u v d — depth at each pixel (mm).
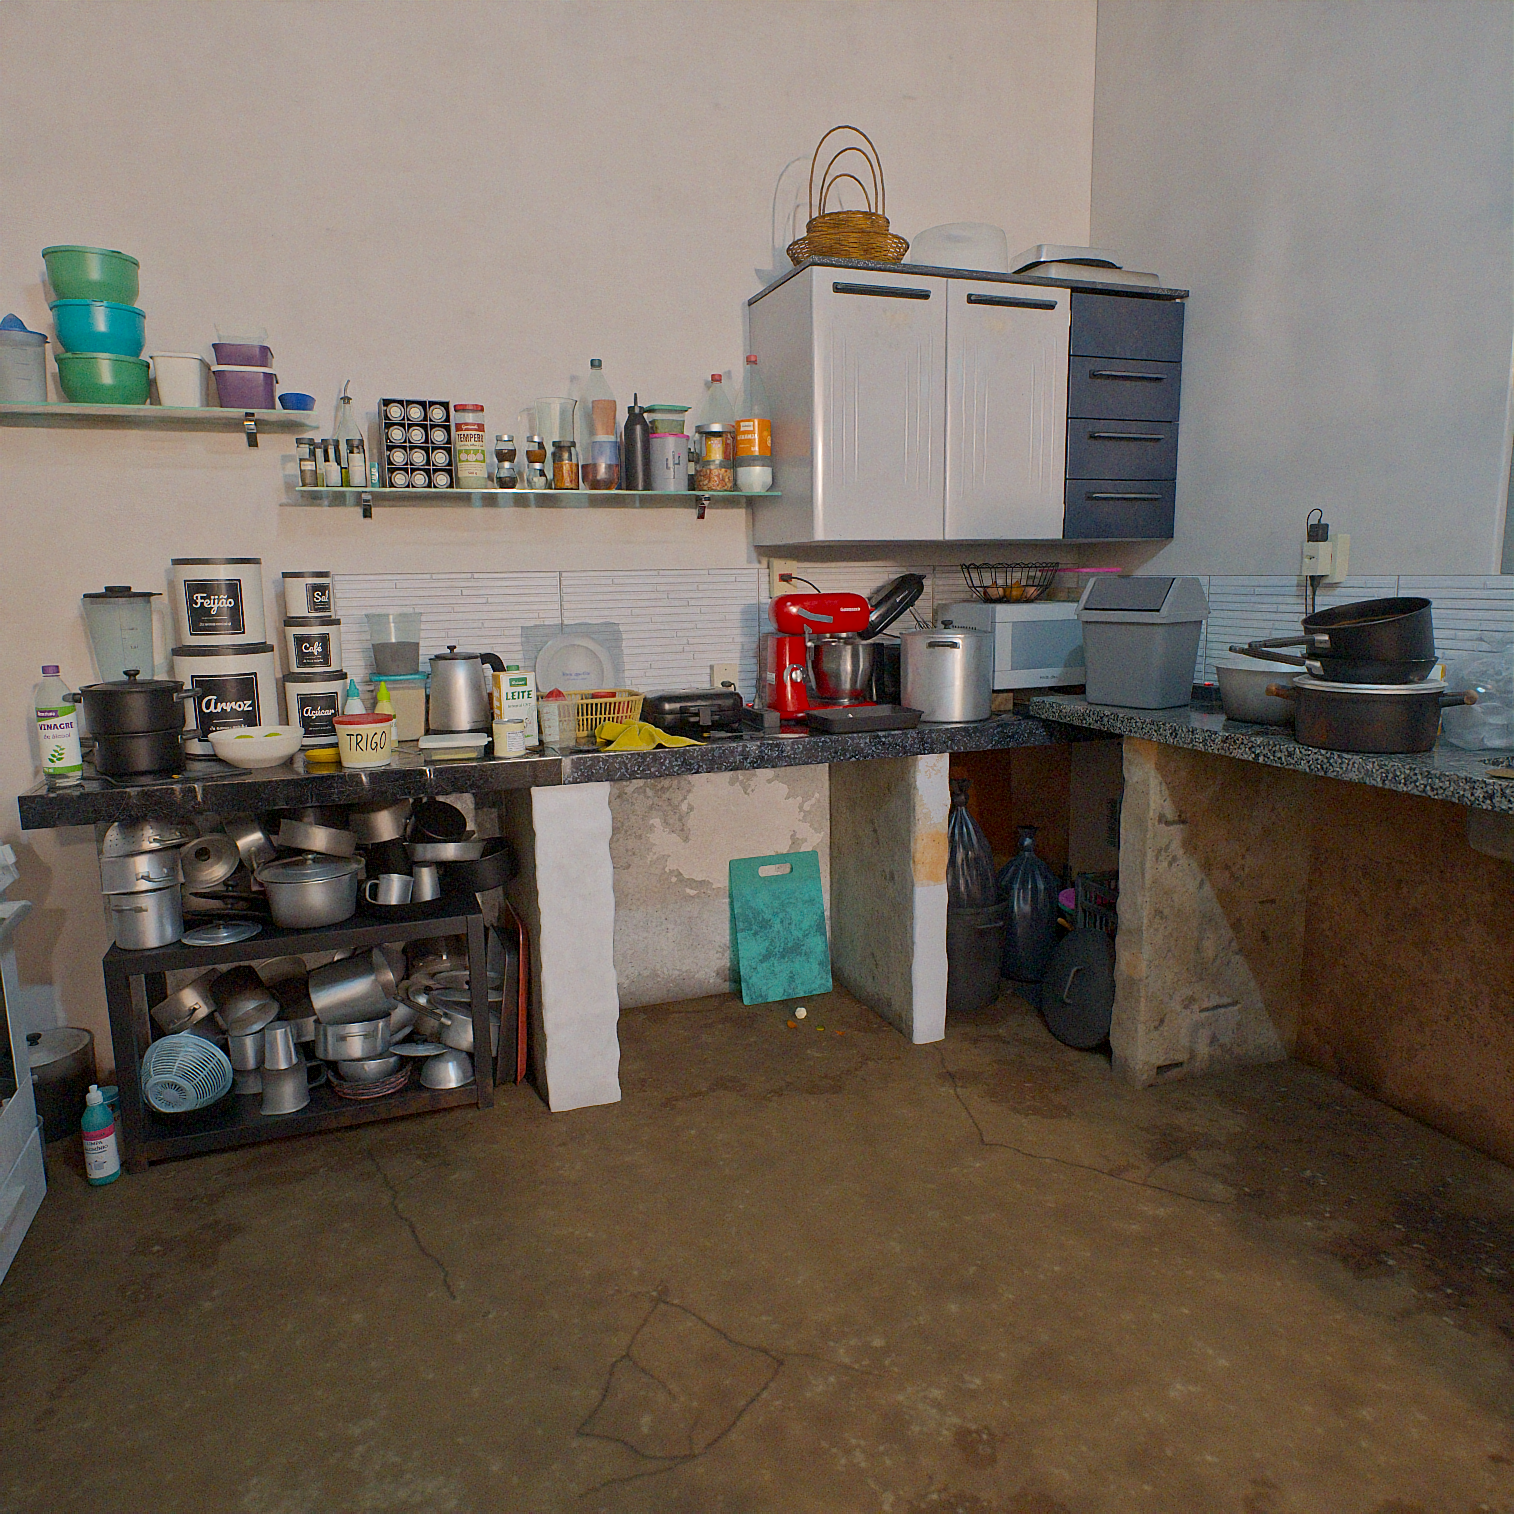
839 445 2775
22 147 2462
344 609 2843
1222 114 2917
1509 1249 2082
